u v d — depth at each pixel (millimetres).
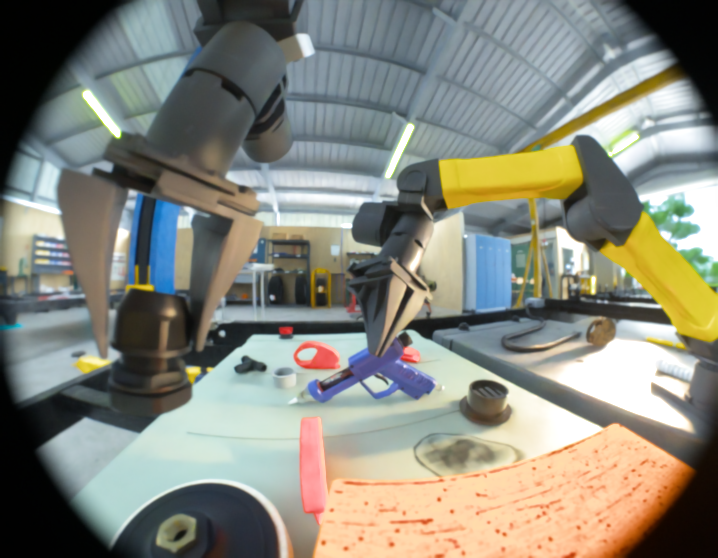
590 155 129
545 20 1018
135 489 61
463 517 59
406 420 226
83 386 191
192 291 97
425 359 438
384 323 179
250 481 115
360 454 169
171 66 1359
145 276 877
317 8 1249
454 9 1235
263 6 58
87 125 1306
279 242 5231
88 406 154
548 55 1496
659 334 1184
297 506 101
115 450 321
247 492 89
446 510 65
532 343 463
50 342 696
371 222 285
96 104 1024
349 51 1889
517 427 181
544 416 187
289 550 57
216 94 65
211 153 79
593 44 1005
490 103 2574
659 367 162
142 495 60
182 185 61
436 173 232
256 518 71
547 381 267
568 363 306
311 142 3561
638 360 226
